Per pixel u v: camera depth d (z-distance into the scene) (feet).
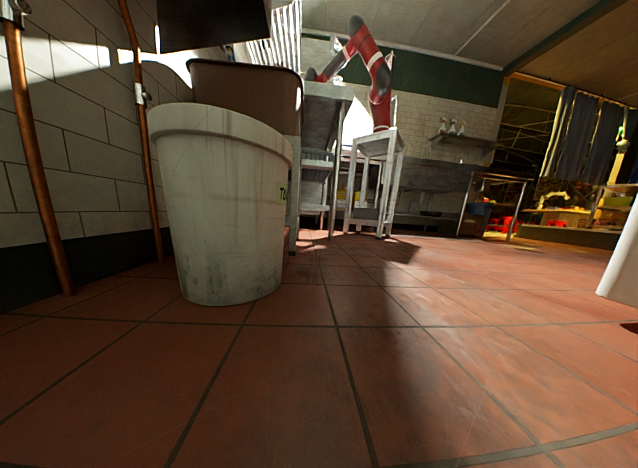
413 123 7.479
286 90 1.694
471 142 7.416
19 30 0.615
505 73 7.057
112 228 1.169
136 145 1.301
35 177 0.731
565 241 7.411
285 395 0.496
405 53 6.798
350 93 2.758
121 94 1.152
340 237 4.018
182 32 1.381
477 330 0.855
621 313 1.092
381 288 1.306
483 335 0.818
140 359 0.567
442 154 7.886
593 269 2.477
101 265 1.106
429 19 5.628
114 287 1.021
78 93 0.915
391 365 0.623
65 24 0.812
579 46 5.637
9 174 0.697
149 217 1.466
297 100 1.806
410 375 0.586
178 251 0.866
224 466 0.340
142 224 1.403
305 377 0.557
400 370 0.604
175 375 0.525
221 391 0.492
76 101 0.911
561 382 0.568
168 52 1.408
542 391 0.535
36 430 0.349
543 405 0.489
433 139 7.509
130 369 0.528
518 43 5.978
